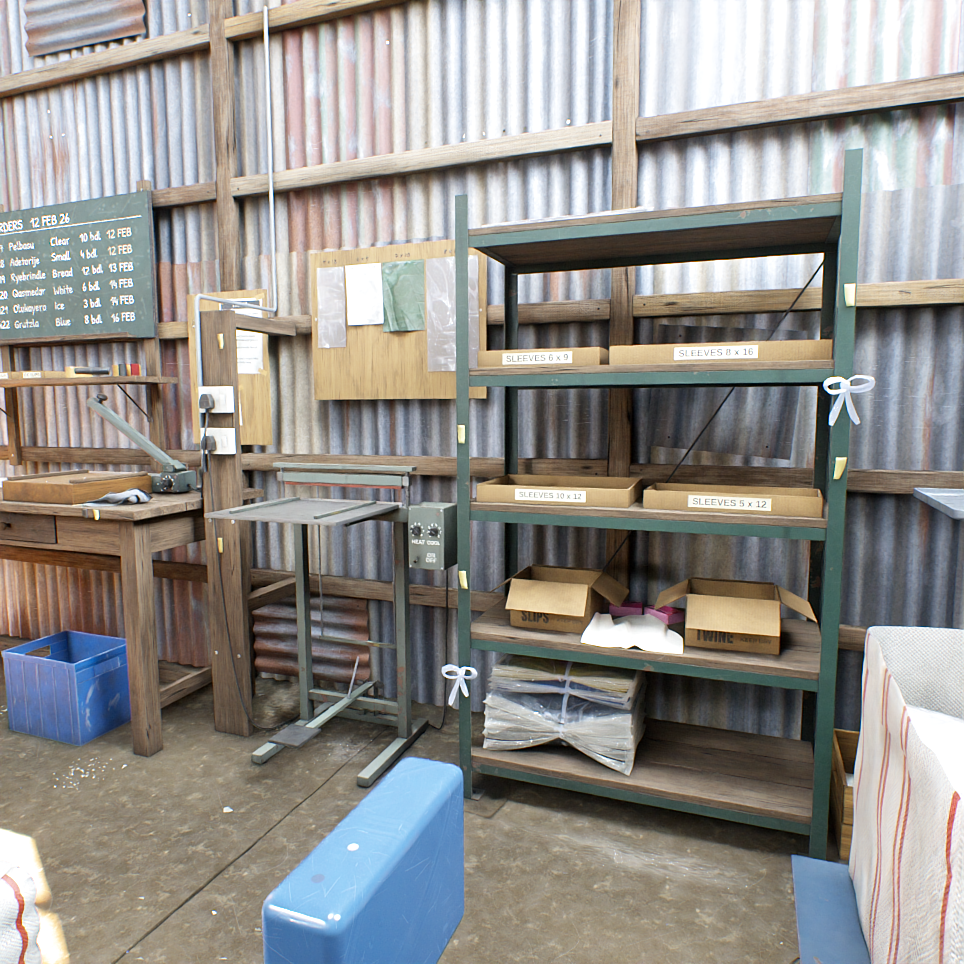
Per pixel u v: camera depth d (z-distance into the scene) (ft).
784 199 5.410
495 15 7.956
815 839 5.804
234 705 8.260
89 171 10.324
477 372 6.452
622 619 6.874
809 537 5.598
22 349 11.141
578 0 7.594
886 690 2.894
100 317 10.053
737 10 7.095
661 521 6.000
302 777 7.351
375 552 9.252
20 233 10.447
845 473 5.443
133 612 7.609
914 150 6.666
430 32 8.216
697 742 7.116
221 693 8.312
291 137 9.013
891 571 7.086
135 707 7.749
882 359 6.953
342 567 9.455
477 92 8.146
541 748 7.013
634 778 6.437
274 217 9.291
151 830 6.427
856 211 5.232
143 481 8.627
